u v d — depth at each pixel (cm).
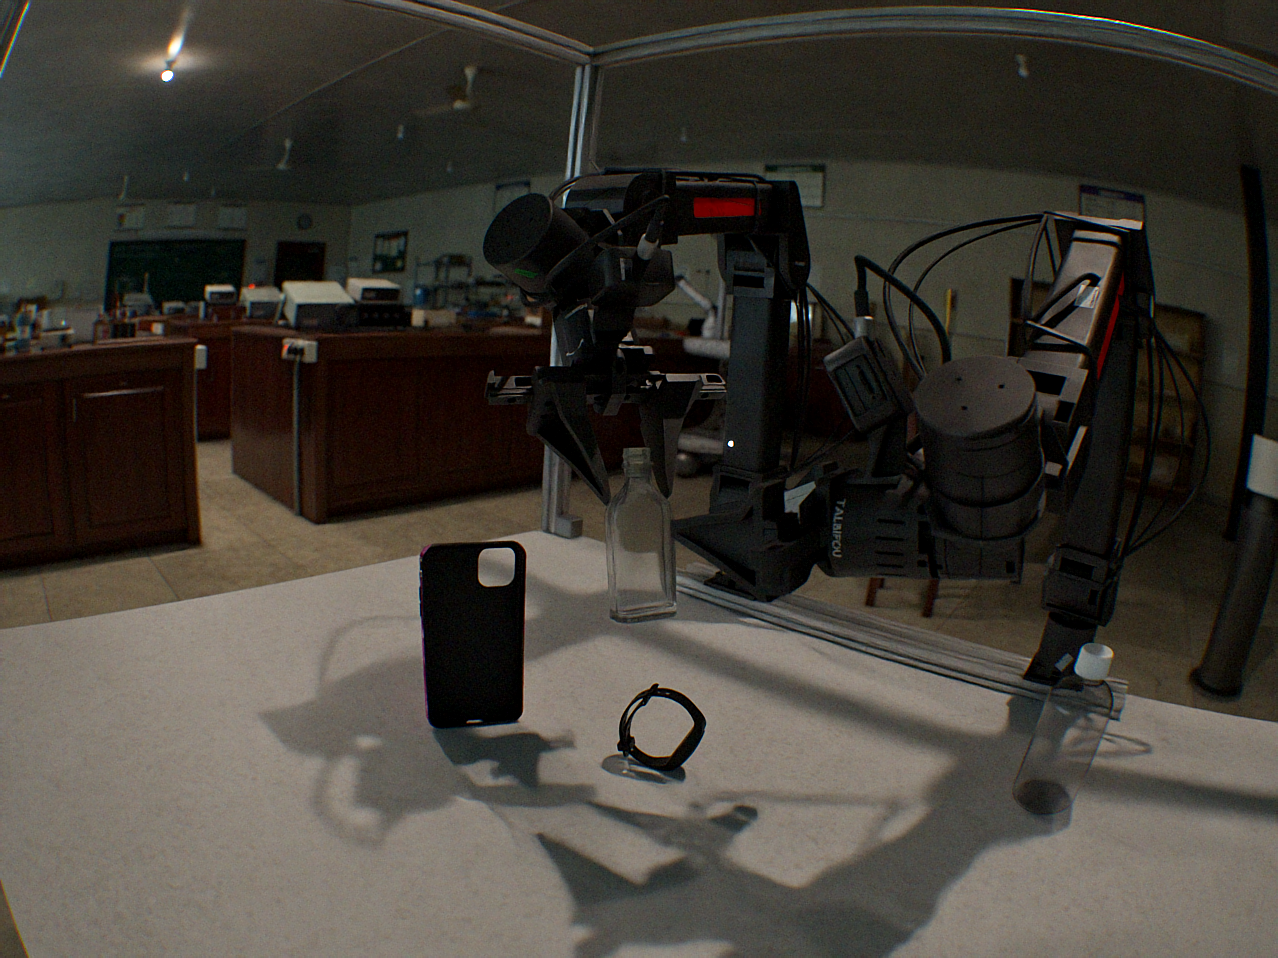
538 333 431.7
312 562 282.3
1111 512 54.3
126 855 29.0
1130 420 53.4
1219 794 37.3
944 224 691.1
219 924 27.0
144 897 26.1
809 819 46.0
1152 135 389.0
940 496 33.7
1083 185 581.3
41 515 212.2
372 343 338.8
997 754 52.8
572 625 78.1
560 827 44.2
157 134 610.3
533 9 399.5
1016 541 32.3
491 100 630.5
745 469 81.0
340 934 30.0
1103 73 321.4
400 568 89.2
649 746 55.6
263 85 514.8
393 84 561.8
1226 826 32.3
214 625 64.9
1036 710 59.8
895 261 49.8
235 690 53.9
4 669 42.1
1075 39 54.7
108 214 964.0
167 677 52.6
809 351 80.6
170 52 375.8
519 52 488.9
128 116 510.6
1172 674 204.3
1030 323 41.8
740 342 79.2
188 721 47.1
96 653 52.2
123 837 30.6
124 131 561.2
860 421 37.6
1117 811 40.7
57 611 185.4
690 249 894.2
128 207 995.6
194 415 276.0
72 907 21.1
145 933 23.0
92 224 940.7
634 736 57.0
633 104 631.6
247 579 253.7
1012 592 303.5
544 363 433.0
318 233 1345.6
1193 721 51.4
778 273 74.9
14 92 312.1
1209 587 297.5
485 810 45.1
